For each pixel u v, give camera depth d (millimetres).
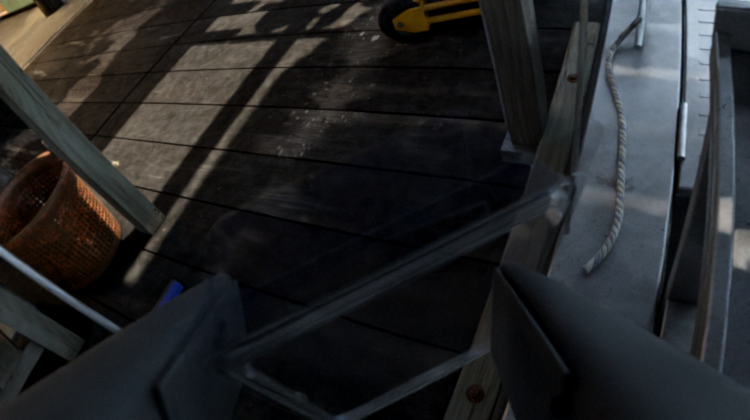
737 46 324
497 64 1147
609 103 807
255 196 1664
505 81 1180
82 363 61
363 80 1857
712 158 288
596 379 56
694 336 238
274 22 2436
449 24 1901
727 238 233
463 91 1631
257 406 1185
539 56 1159
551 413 62
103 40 3359
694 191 430
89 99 2751
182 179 1877
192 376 69
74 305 1238
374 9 2169
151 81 2546
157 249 1678
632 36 887
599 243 664
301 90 1960
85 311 1260
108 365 61
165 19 3087
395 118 1662
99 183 1515
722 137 269
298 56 2135
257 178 1718
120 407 54
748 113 294
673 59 817
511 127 1302
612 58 860
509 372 85
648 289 599
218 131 1991
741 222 254
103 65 3017
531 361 71
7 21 6056
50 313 1682
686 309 542
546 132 1287
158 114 2279
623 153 724
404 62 1841
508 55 1111
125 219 1857
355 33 2092
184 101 2259
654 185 685
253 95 2065
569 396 59
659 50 842
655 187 683
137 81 2622
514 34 1055
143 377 61
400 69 1822
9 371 1289
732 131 269
